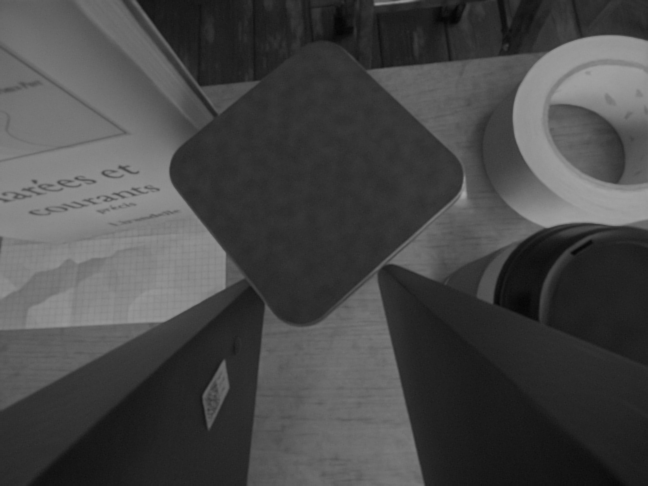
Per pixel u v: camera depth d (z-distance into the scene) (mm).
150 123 104
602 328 85
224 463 64
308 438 181
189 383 52
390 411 180
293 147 96
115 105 92
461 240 195
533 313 85
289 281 89
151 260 207
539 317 84
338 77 100
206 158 98
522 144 165
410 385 79
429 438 66
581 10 1152
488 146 197
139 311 202
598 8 1149
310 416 183
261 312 108
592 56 171
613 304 85
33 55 71
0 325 207
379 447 177
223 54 1235
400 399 181
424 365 65
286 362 190
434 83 217
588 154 200
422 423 71
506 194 192
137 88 87
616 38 172
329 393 185
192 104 120
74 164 119
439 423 58
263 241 92
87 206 160
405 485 173
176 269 205
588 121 204
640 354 83
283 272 89
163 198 170
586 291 86
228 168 97
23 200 140
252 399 88
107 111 94
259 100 100
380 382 184
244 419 79
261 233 92
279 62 1208
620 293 86
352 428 180
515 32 696
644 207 154
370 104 97
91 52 73
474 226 196
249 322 92
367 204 91
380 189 92
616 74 175
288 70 102
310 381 187
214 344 64
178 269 205
